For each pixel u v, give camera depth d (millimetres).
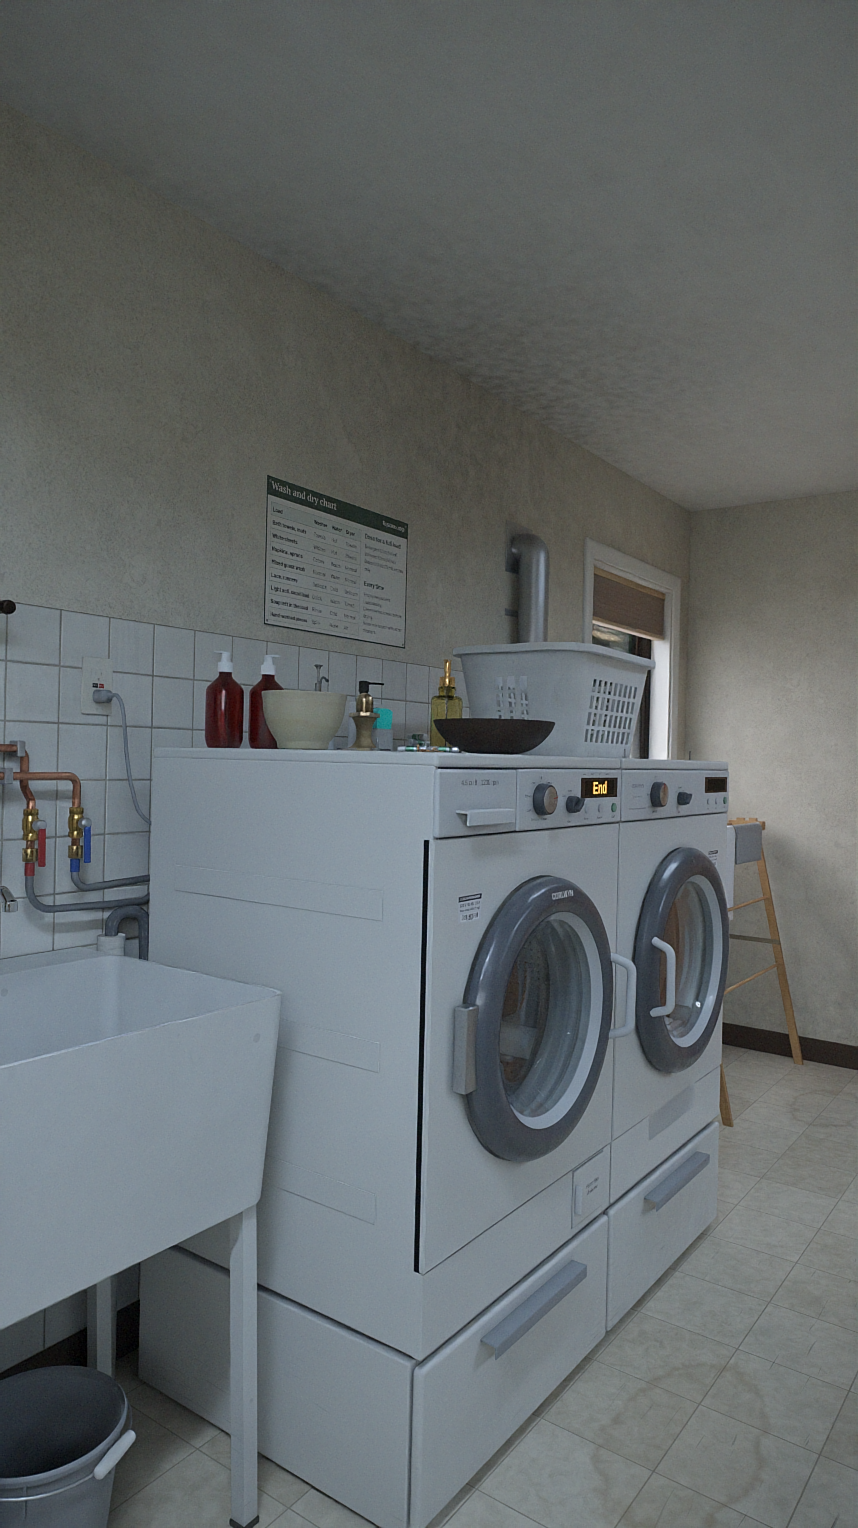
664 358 2827
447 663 2257
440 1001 1561
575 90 1706
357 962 1627
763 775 4327
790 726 4261
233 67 1669
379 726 2289
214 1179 1488
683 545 4475
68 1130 1269
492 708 2403
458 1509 1642
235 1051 1502
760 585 4345
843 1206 2811
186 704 2142
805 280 2354
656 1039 2184
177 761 1901
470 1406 1658
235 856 1802
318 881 1680
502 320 2607
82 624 1926
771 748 4308
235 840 1802
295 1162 1703
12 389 1796
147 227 2033
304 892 1697
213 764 1840
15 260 1796
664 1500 1673
